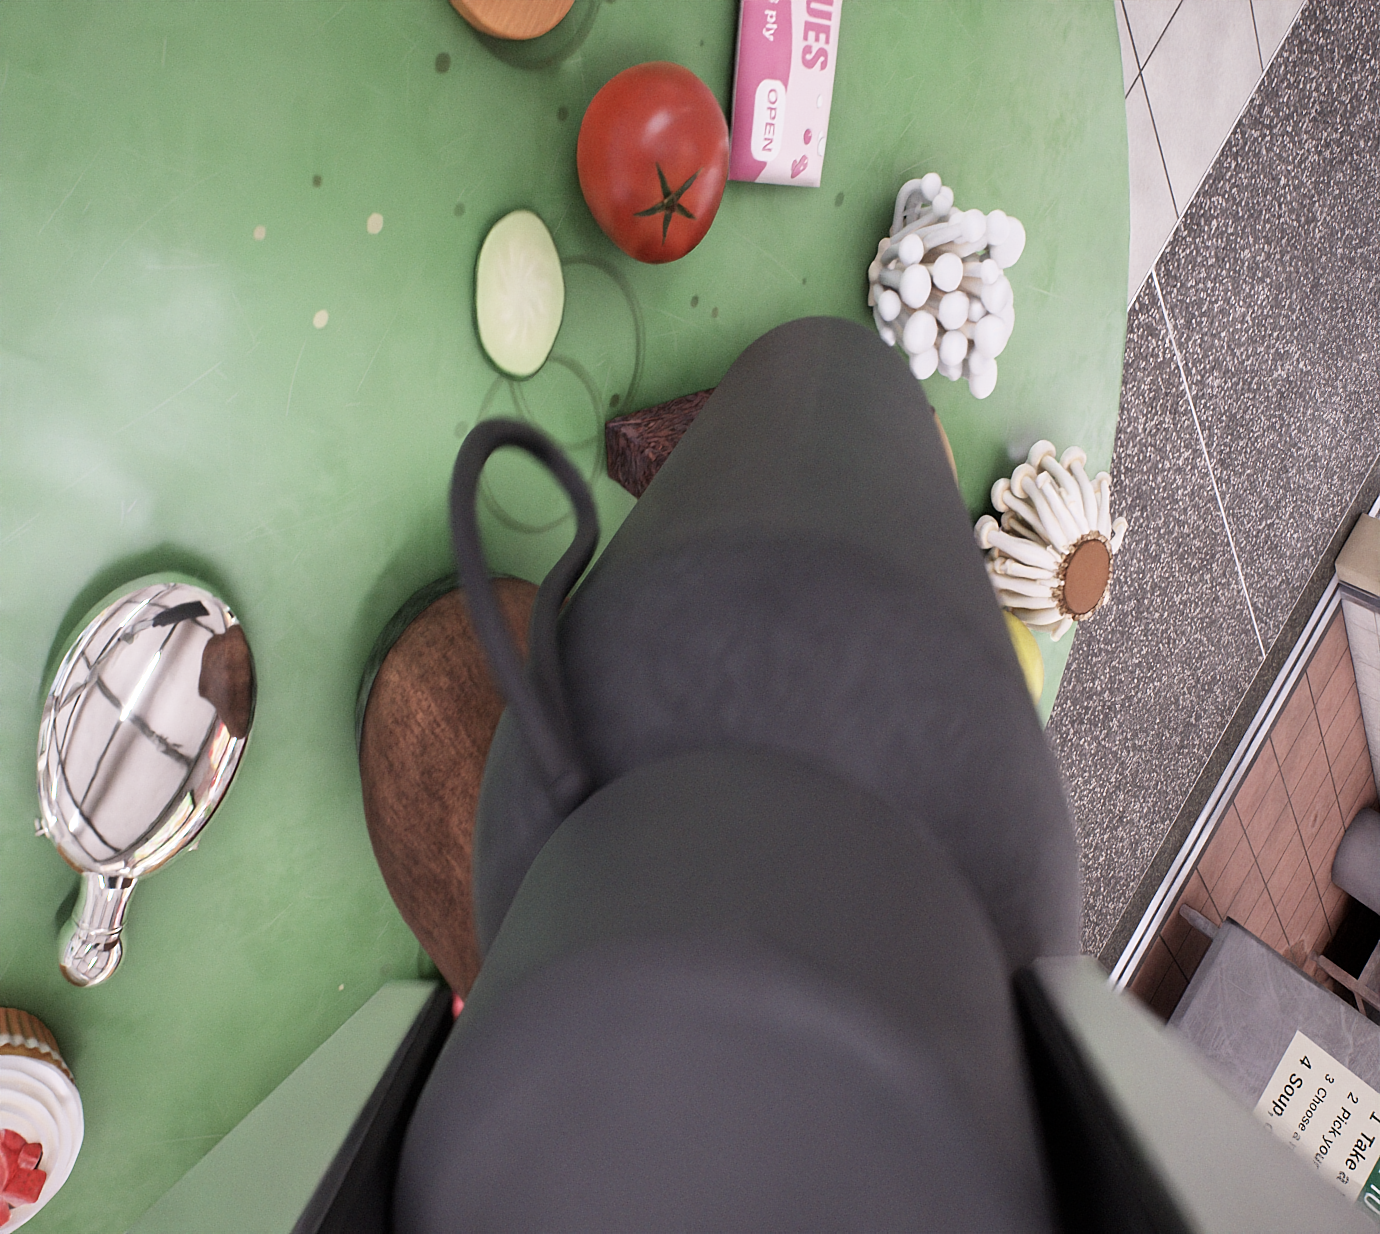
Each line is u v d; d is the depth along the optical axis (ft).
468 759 1.181
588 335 1.511
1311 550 9.275
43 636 1.209
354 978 1.618
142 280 1.157
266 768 1.423
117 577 1.236
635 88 1.282
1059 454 2.304
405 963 1.668
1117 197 2.142
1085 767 8.014
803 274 1.713
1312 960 13.147
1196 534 7.909
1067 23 1.898
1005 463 2.197
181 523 1.260
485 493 1.491
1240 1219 0.205
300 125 1.202
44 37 1.041
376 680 1.382
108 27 1.069
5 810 1.243
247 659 1.285
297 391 1.293
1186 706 8.745
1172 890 9.772
